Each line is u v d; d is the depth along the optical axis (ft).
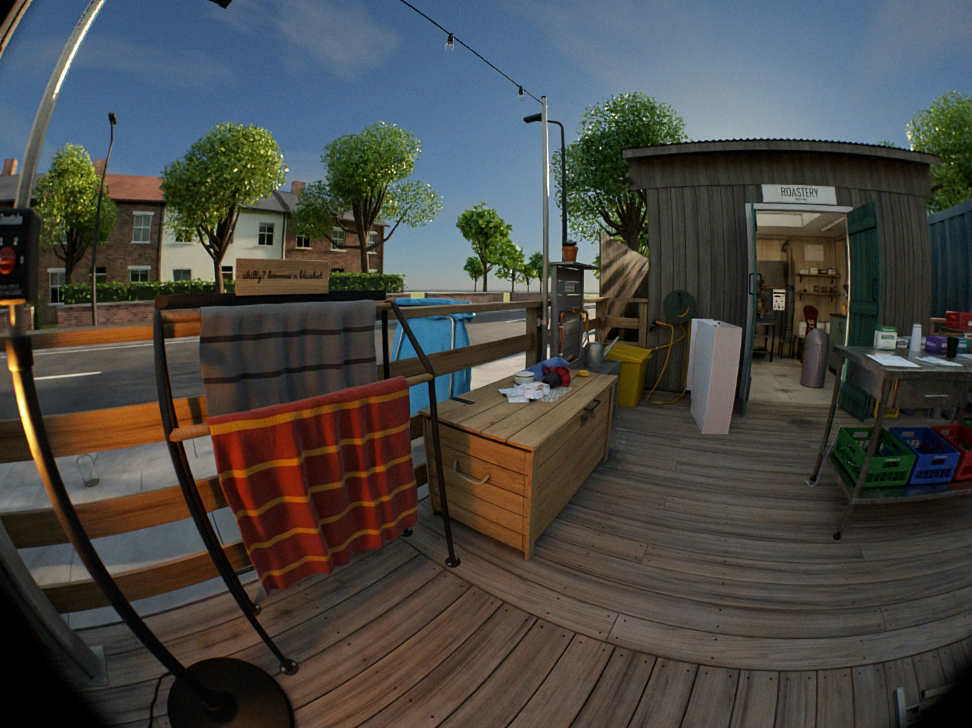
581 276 9.423
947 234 5.298
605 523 4.387
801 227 12.845
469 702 1.487
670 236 10.721
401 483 3.008
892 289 5.969
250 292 2.473
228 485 1.564
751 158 8.715
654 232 11.040
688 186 10.182
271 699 0.876
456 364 5.487
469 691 1.619
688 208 10.265
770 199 8.509
